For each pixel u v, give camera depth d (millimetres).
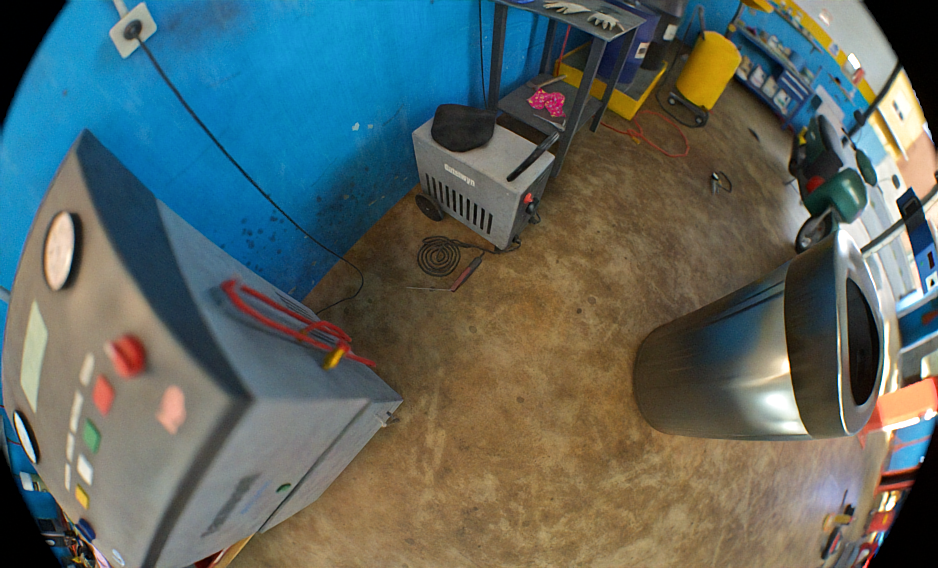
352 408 545
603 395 1085
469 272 1233
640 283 1254
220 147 419
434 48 870
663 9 1170
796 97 1533
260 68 471
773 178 1631
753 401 464
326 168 892
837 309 244
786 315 393
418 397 1087
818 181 1101
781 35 1239
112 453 125
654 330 1115
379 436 1031
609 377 1110
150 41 190
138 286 169
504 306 1215
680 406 765
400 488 960
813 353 296
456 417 1063
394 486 962
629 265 1285
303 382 389
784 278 436
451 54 957
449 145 893
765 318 463
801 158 1449
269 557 780
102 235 142
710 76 1343
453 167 950
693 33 2366
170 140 386
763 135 1886
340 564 813
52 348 91
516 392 1096
